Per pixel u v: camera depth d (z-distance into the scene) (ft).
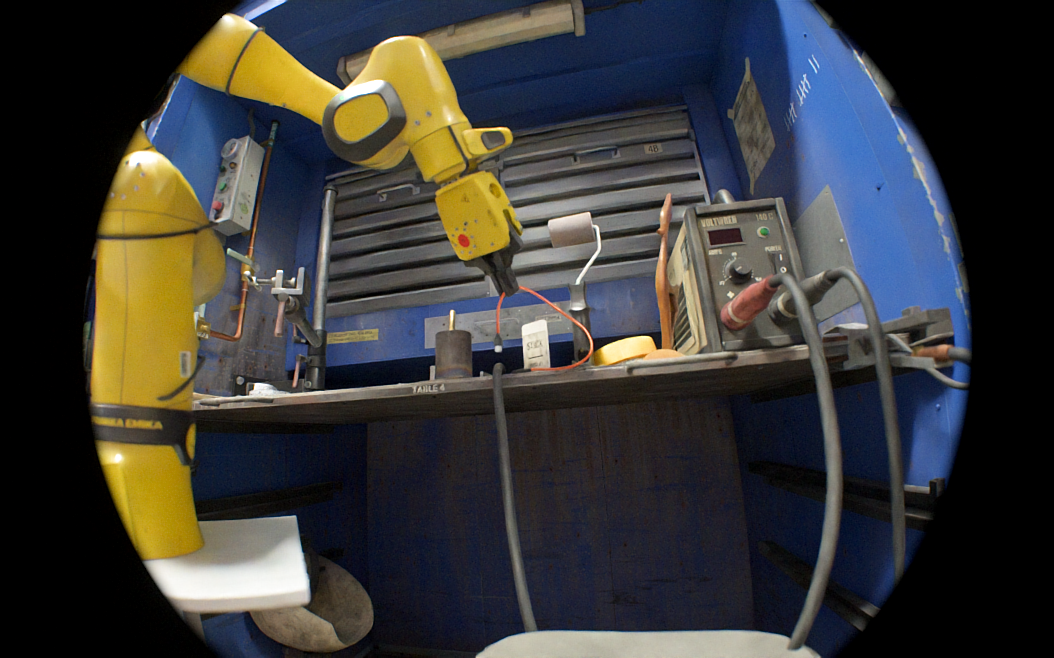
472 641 4.262
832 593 2.197
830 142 1.939
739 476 4.130
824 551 0.986
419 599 4.488
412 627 4.424
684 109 3.603
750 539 3.894
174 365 1.116
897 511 1.012
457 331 2.030
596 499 4.376
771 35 2.258
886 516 1.703
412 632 4.409
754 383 2.583
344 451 4.595
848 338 1.473
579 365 1.926
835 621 2.133
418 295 3.718
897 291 1.605
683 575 4.012
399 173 4.109
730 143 3.387
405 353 3.547
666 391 2.651
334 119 1.446
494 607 4.310
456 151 1.555
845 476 2.115
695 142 3.538
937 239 1.272
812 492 2.530
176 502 1.038
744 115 2.980
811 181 2.213
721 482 4.155
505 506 1.513
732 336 1.847
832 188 2.010
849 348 1.461
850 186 1.843
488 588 4.374
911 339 1.514
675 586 4.002
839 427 2.205
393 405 2.348
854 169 1.780
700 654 1.030
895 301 1.627
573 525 4.360
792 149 2.362
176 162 2.693
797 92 2.147
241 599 0.755
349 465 4.653
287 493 3.586
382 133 1.480
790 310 1.669
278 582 0.859
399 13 2.692
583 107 3.780
